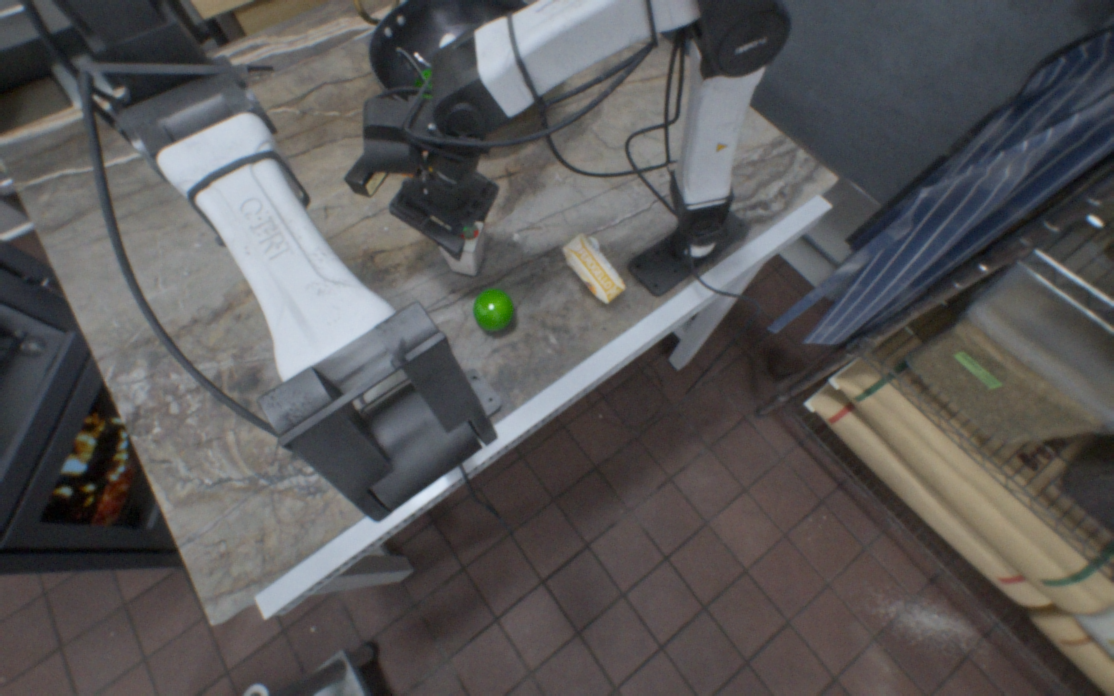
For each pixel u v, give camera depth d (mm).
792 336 1678
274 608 591
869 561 1409
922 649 1327
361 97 908
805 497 1476
